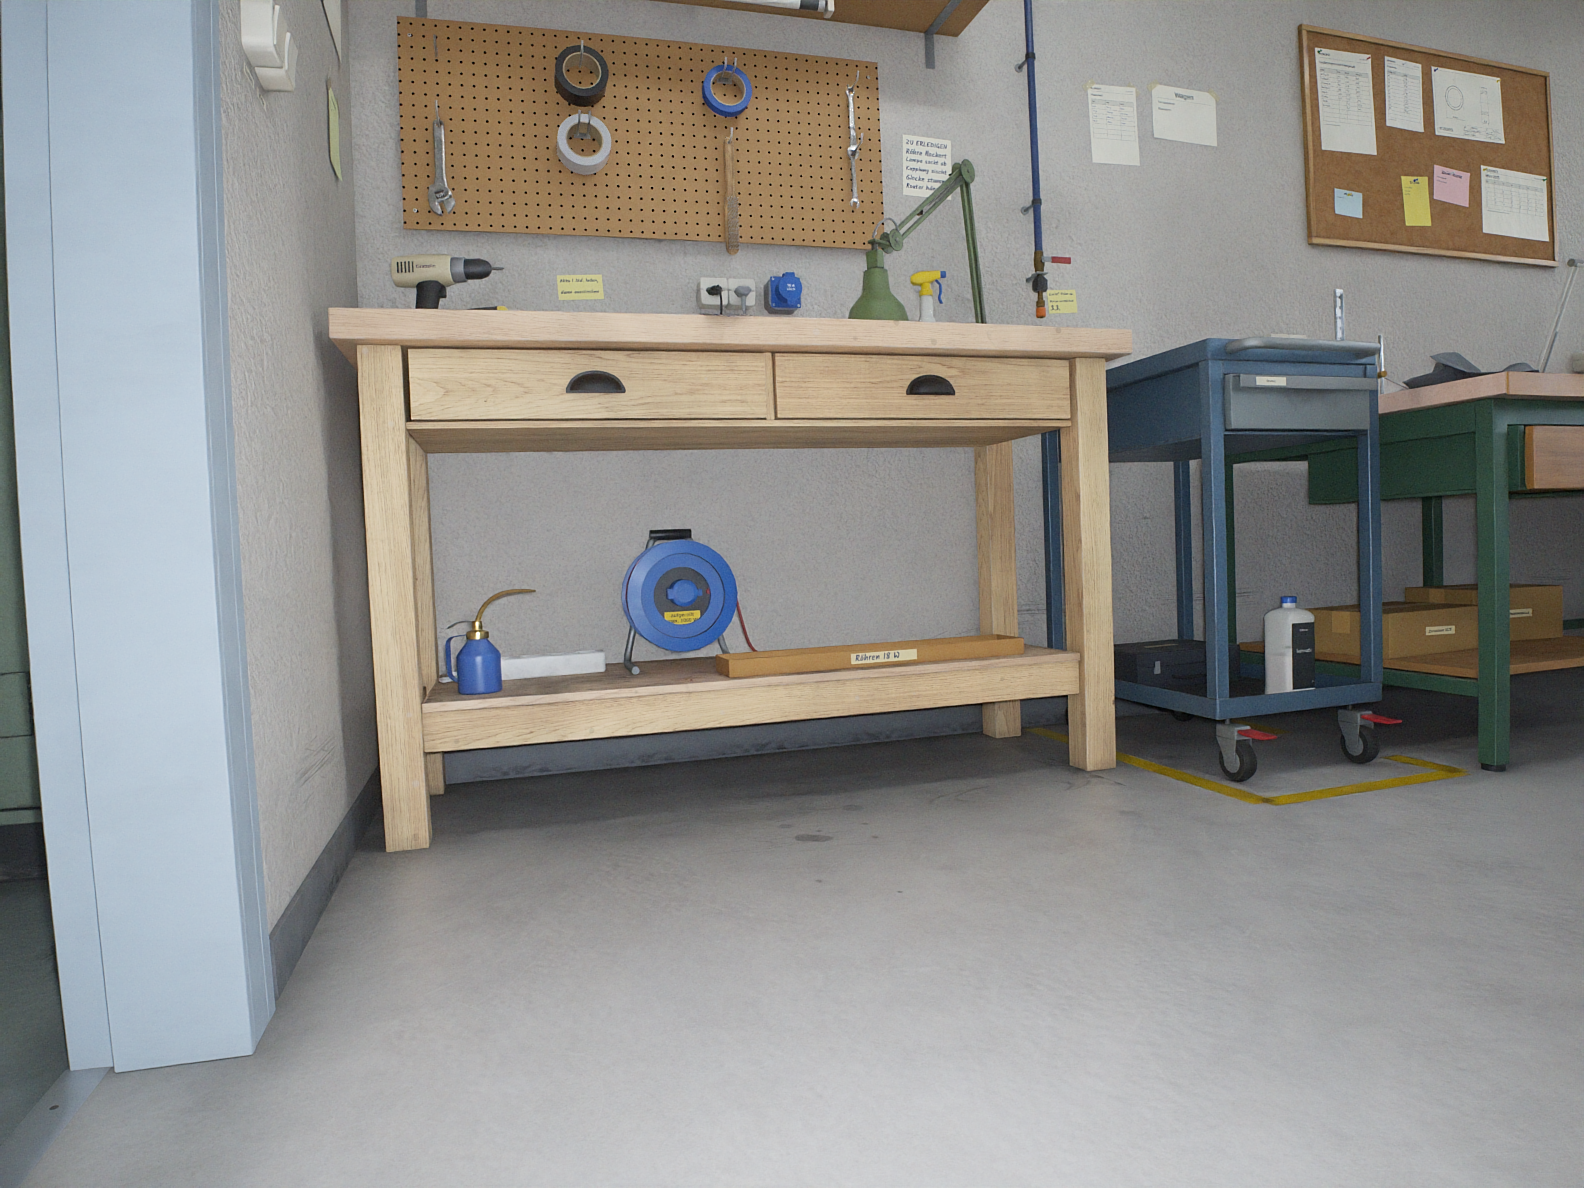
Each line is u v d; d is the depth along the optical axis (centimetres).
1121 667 222.3
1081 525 196.9
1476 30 290.0
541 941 121.5
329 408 164.6
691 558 200.1
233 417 105.1
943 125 239.8
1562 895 119.4
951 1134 77.8
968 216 231.9
